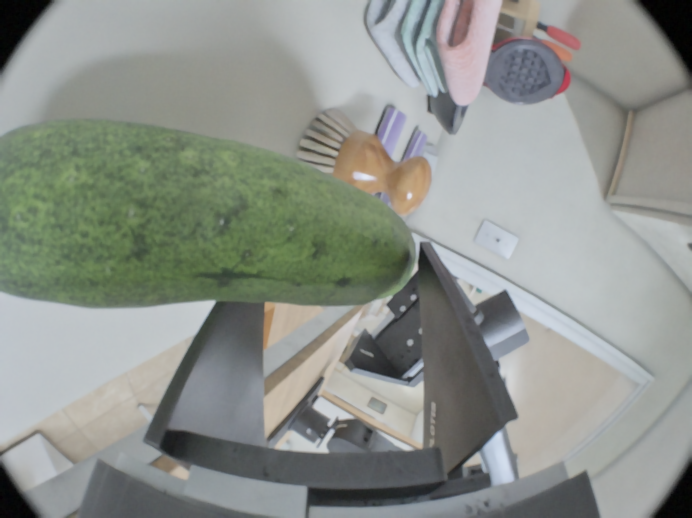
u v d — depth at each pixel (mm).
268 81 108
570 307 567
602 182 442
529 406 1598
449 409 60
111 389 892
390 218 84
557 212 532
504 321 244
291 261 55
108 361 90
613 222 451
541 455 781
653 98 191
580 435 624
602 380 943
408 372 212
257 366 86
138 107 61
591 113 397
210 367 55
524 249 601
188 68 69
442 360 69
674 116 138
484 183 605
